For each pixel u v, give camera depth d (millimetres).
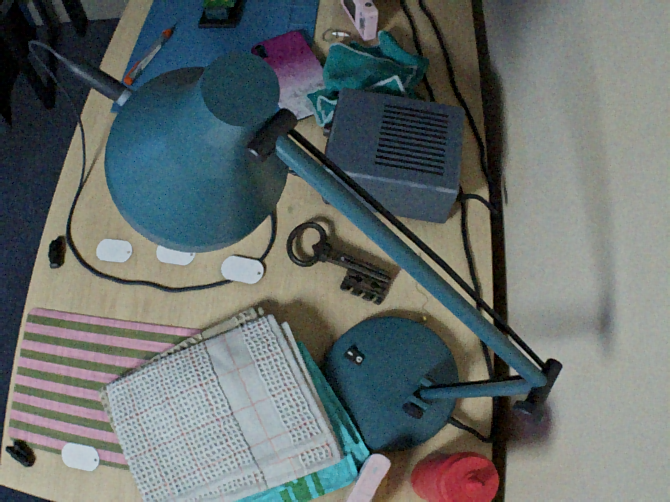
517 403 313
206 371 534
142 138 299
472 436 568
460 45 793
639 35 340
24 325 600
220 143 263
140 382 535
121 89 549
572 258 465
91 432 551
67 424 553
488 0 823
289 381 537
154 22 800
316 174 269
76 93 1680
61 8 1756
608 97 399
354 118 621
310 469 514
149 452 499
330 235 660
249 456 504
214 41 781
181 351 555
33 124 1628
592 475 364
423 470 480
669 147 305
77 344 593
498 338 303
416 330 596
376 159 600
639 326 332
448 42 795
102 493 525
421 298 631
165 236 331
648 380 310
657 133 321
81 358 586
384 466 502
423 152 605
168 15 806
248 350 552
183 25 796
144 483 482
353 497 489
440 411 560
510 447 575
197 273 636
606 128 404
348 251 653
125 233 654
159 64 762
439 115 627
